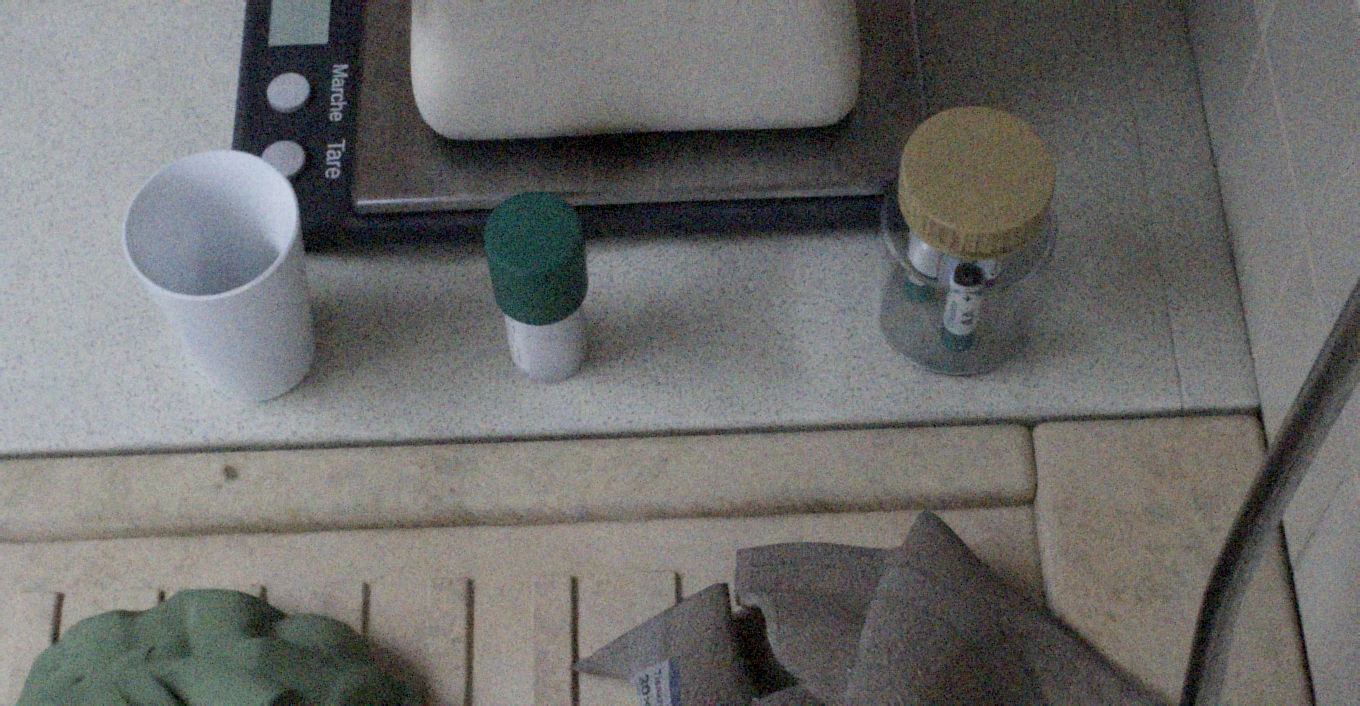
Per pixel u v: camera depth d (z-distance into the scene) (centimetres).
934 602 81.0
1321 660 82.0
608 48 86.6
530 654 86.3
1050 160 83.4
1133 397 90.2
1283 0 83.9
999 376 90.8
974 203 82.4
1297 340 83.9
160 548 88.8
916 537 83.7
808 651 79.5
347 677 80.7
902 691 77.6
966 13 100.7
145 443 89.9
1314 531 82.8
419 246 94.5
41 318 92.9
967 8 100.9
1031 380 90.7
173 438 89.9
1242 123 90.9
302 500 88.3
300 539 89.0
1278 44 84.8
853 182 90.7
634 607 87.3
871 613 80.8
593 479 88.6
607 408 90.3
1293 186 83.7
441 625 86.6
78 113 98.5
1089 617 85.2
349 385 91.0
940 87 98.6
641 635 83.0
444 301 93.1
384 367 91.5
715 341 91.9
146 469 89.1
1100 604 85.5
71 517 88.2
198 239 88.3
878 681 78.0
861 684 78.2
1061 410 90.1
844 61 87.4
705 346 91.8
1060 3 101.0
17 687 85.4
